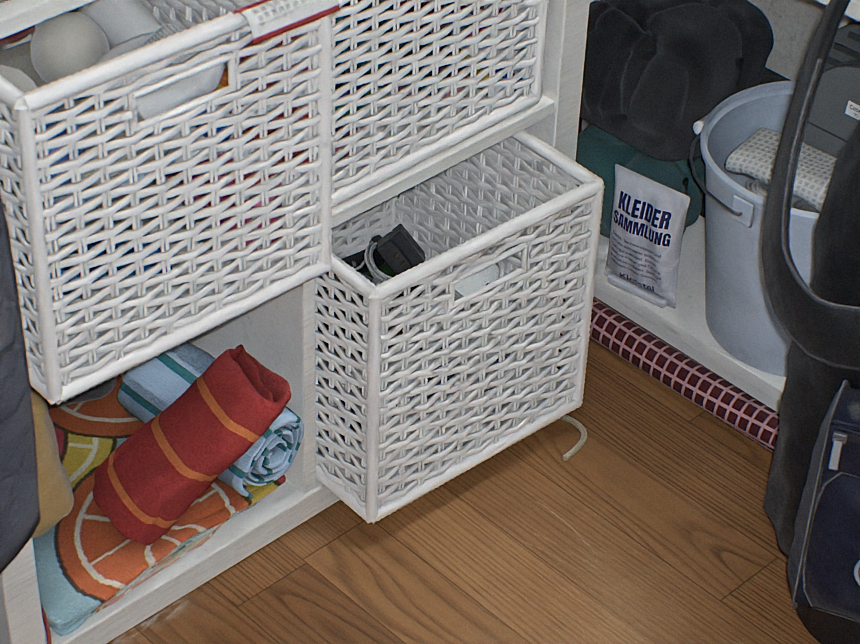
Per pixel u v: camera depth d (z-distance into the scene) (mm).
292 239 1902
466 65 2082
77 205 1698
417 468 2226
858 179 1794
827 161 2263
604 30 2443
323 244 1932
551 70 2187
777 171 1853
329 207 1907
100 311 1886
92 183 1697
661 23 2417
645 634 2137
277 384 2090
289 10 1717
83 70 1636
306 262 1934
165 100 1767
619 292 2510
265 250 1881
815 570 1954
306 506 2235
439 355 2124
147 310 1889
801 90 1805
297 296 2068
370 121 2016
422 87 2098
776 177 1854
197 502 2139
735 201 2245
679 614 2160
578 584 2190
